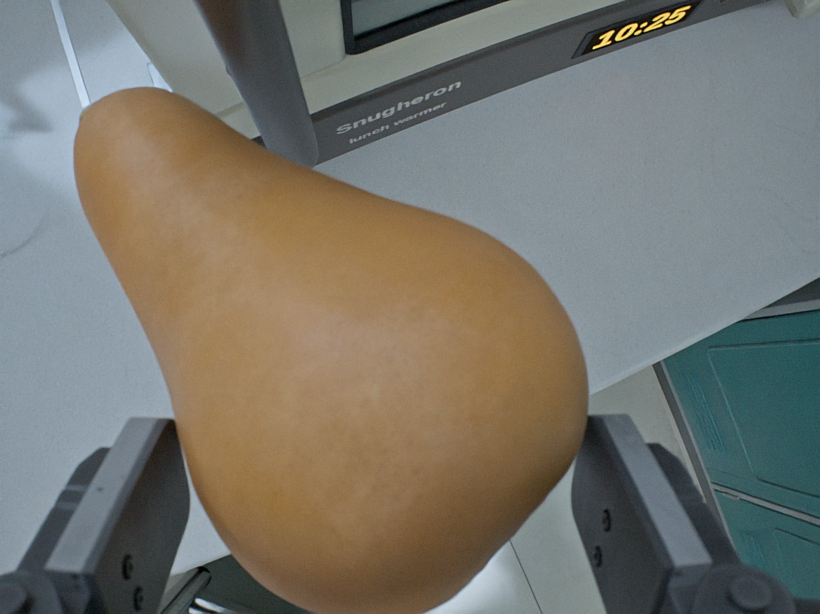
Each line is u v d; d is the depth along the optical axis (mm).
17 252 341
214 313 90
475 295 83
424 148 355
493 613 1173
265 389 80
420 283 83
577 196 357
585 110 361
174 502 103
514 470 80
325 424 77
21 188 343
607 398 1214
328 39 211
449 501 77
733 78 367
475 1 235
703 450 1099
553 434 84
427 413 75
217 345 87
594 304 352
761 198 362
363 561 78
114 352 339
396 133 355
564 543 1189
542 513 1192
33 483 331
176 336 96
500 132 358
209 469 87
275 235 92
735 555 79
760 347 801
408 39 238
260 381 81
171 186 104
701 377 1004
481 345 79
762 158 364
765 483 909
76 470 94
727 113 365
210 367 87
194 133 111
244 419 82
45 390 335
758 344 800
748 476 962
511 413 79
